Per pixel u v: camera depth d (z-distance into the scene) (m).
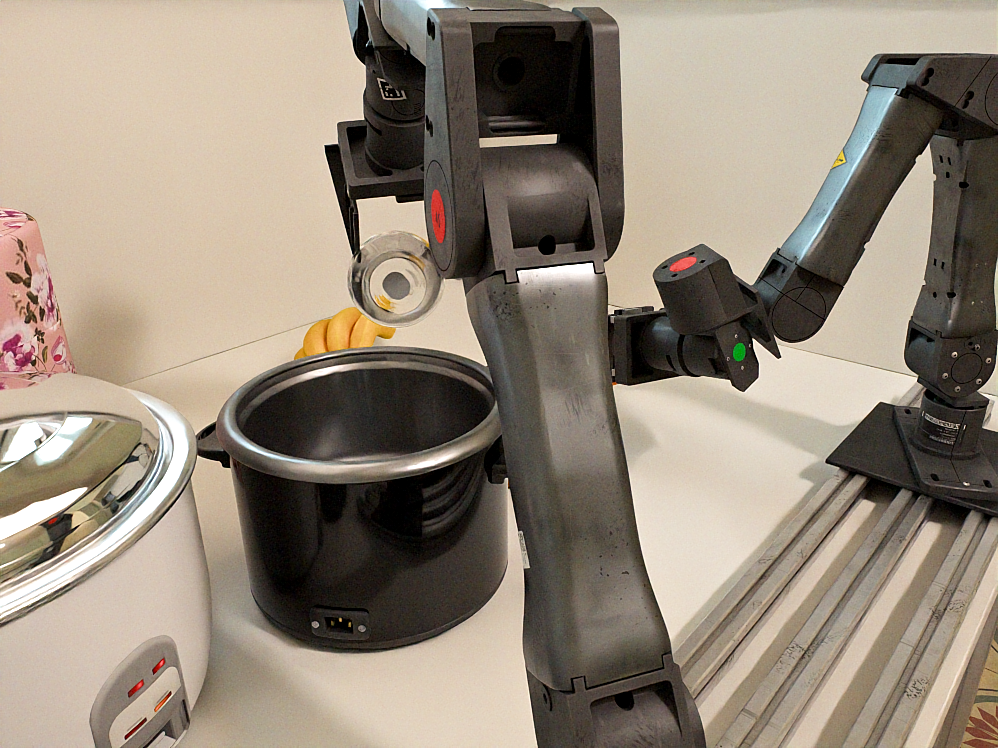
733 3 1.150
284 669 0.631
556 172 0.377
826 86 1.102
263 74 1.200
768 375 1.153
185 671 0.527
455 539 0.630
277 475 0.579
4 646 0.402
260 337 1.314
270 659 0.641
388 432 0.814
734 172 1.227
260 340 1.311
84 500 0.449
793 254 0.746
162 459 0.528
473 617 0.685
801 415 1.033
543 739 0.392
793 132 1.151
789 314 0.754
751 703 0.554
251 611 0.695
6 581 0.408
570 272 0.374
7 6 0.927
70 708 0.439
